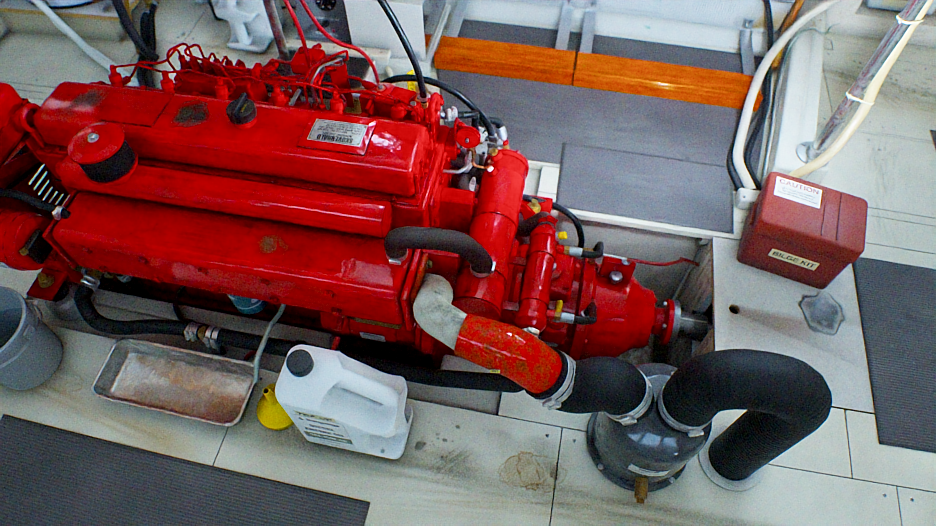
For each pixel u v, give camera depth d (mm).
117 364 1415
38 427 1347
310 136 1204
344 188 1239
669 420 1093
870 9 2041
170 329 1397
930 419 1329
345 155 1181
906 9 1218
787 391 930
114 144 1136
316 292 1215
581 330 1506
